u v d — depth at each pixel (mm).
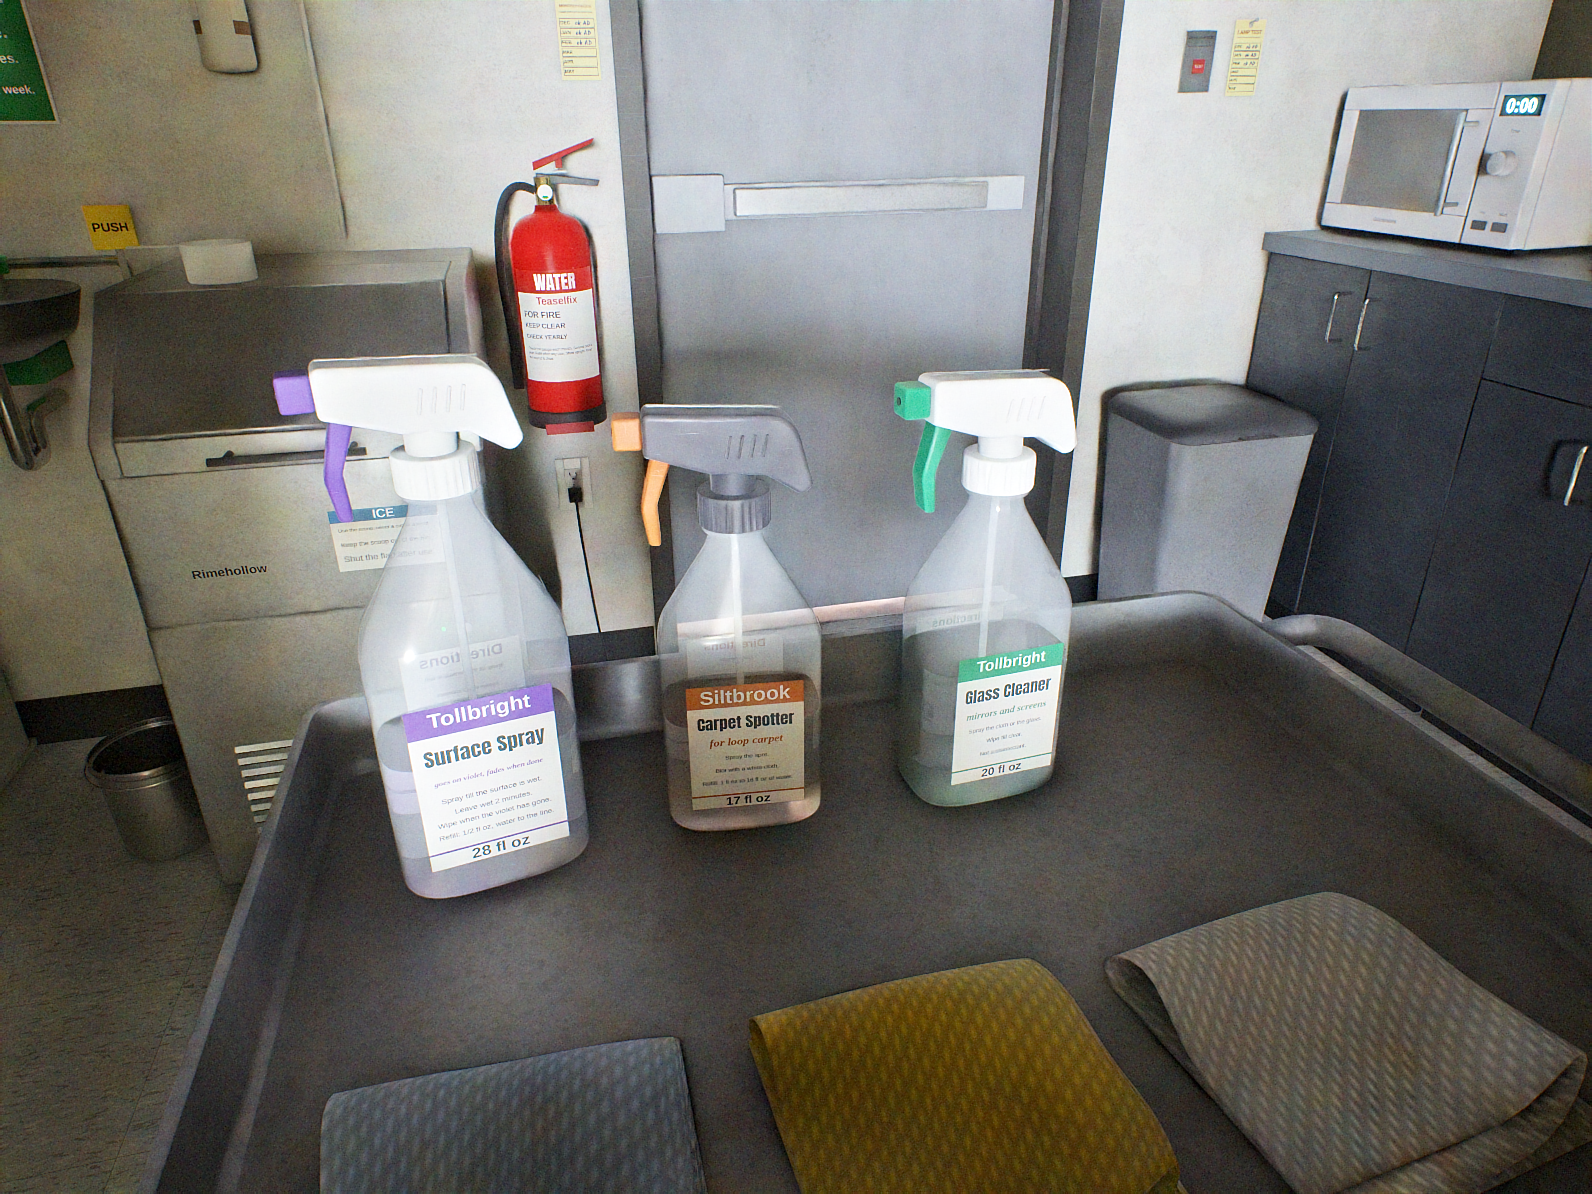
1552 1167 394
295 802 548
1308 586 2349
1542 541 1787
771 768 560
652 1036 452
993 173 2311
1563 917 499
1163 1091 424
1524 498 1810
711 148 2150
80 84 1724
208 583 1492
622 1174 380
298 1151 405
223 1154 398
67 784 2015
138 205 1811
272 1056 445
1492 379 1845
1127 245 2278
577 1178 378
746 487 513
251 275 1551
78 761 2086
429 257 1786
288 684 1583
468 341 1528
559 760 520
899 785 616
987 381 508
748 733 549
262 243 1878
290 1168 398
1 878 1771
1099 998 468
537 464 2163
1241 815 587
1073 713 687
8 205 1768
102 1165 1287
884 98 2191
